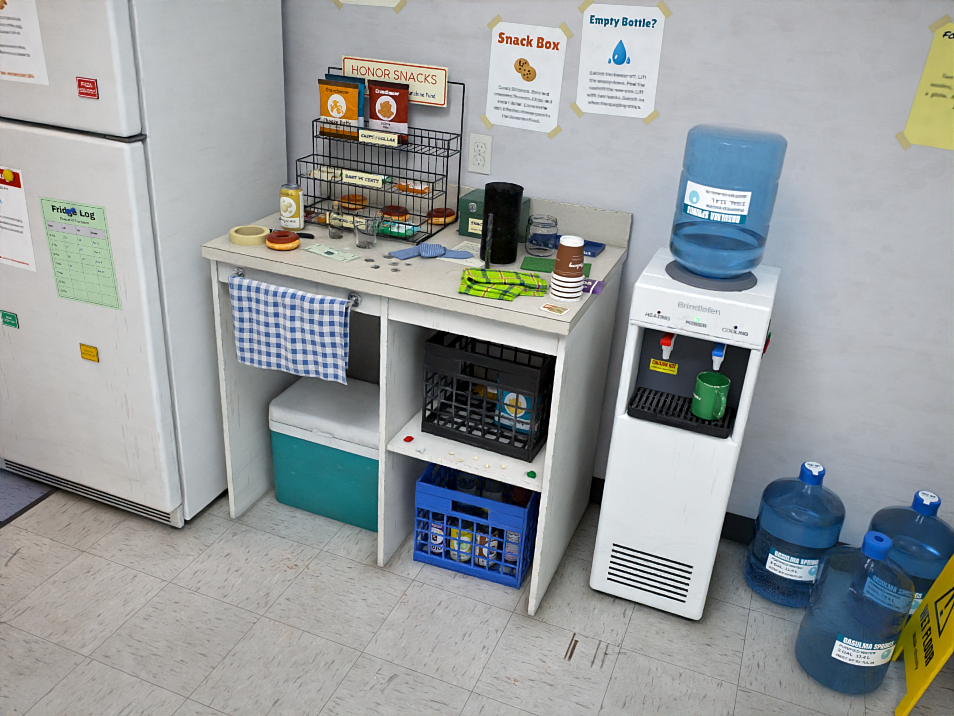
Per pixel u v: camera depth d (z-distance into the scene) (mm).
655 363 2217
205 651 2162
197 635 2209
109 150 2044
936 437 2346
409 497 2572
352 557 2522
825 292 2307
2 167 2196
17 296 2366
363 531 2635
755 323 1958
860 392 2376
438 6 2399
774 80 2153
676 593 2327
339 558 2515
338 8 2510
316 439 2564
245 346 2283
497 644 2244
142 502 2510
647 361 2224
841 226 2227
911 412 2345
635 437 2189
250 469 2669
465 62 2432
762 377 2465
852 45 2060
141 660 2123
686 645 2283
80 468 2556
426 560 2509
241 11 2305
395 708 2038
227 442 2530
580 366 2208
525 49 2354
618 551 2345
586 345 2223
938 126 2057
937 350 2257
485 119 2474
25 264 2304
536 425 2339
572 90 2350
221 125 2329
